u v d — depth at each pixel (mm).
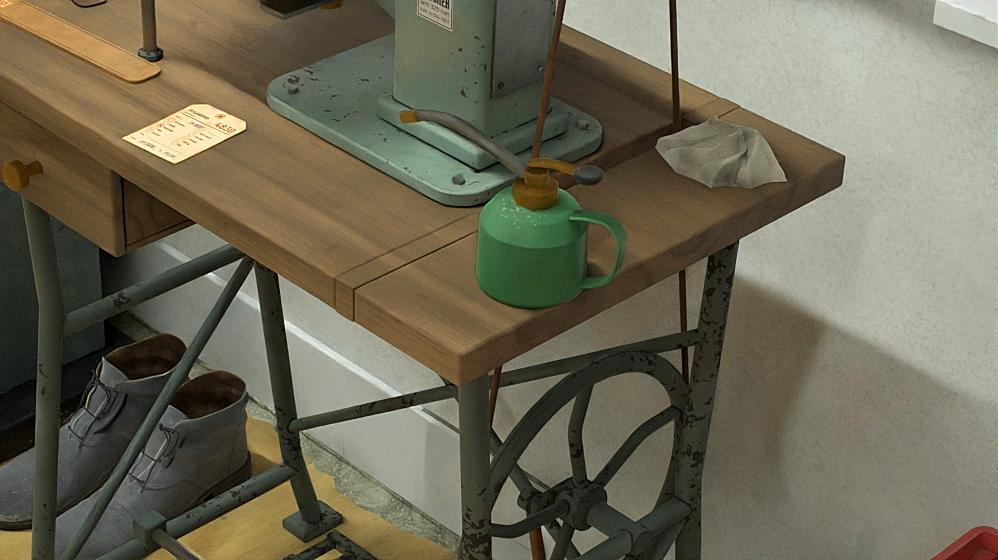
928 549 2065
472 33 1711
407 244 1689
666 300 2204
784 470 2169
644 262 1684
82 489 2635
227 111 1855
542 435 2430
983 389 1946
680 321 1994
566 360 2065
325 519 2609
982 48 1815
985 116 1838
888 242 1965
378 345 2595
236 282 2347
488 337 1585
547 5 1741
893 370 2016
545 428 2421
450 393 2226
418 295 1628
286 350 2440
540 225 1592
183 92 1881
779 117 2006
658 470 2308
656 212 1742
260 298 2392
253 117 1848
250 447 2745
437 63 1754
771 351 2122
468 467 1728
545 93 1714
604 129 1854
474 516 1756
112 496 2343
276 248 1687
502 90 1744
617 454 2009
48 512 2278
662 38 2077
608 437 2348
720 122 1801
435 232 1704
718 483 2247
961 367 1956
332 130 1807
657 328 2229
